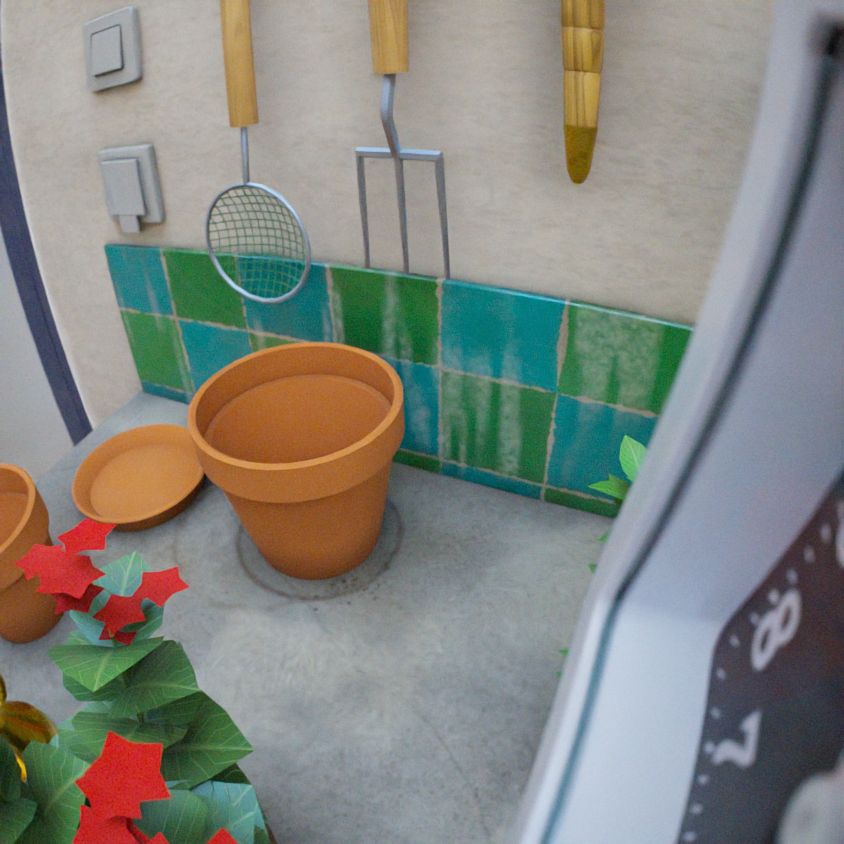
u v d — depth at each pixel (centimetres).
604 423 47.8
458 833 31.6
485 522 53.5
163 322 63.0
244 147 42.4
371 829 32.0
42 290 73.5
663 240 38.2
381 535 52.7
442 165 38.6
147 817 13.8
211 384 46.3
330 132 43.6
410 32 36.4
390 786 34.6
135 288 61.8
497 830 31.6
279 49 40.6
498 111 37.7
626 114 34.2
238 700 39.8
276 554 46.6
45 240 65.5
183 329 62.2
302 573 48.0
